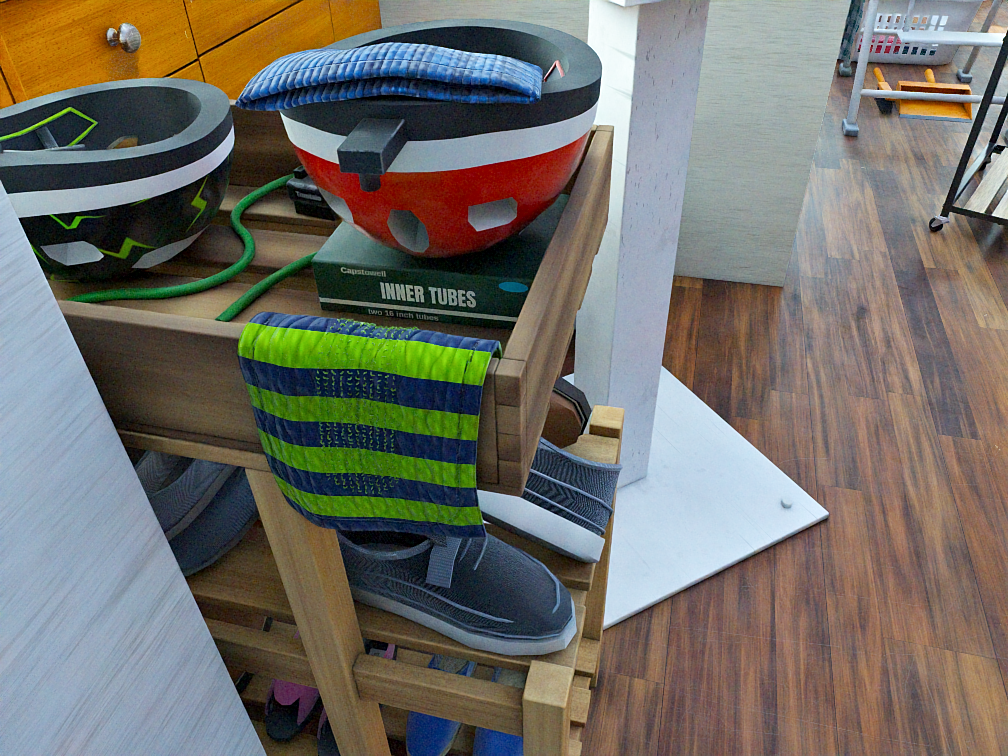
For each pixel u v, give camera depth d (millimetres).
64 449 396
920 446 1433
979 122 1857
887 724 1027
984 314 1760
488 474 413
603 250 1070
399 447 404
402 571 575
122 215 509
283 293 572
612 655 1115
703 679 1083
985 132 2583
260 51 1252
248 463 458
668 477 1369
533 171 434
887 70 3101
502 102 380
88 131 624
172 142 528
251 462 456
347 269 525
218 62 1149
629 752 1006
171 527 622
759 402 1540
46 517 390
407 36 557
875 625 1143
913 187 2274
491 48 569
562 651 591
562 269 448
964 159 1918
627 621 1158
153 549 479
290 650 612
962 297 1816
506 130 402
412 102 382
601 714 1047
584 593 661
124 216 510
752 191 1742
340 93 386
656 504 1321
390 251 533
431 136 391
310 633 567
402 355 373
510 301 513
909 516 1303
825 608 1168
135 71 986
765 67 1576
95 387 412
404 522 444
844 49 1717
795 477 1379
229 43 1169
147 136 644
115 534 443
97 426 417
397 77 388
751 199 1754
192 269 626
